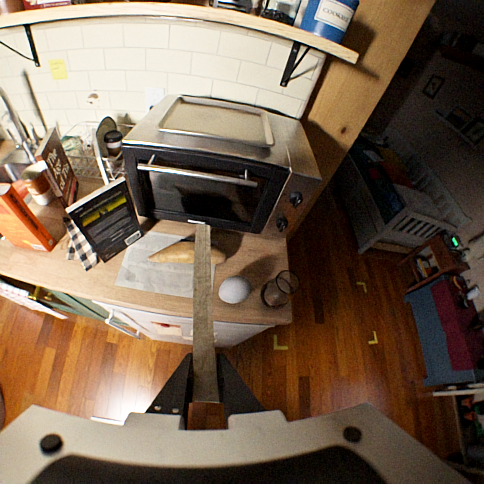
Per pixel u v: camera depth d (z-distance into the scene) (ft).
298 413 3.358
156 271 1.549
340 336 4.555
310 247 5.962
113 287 1.385
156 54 1.526
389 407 3.614
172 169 1.161
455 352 3.414
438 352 3.986
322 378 3.881
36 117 1.817
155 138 1.225
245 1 0.923
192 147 1.243
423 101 6.476
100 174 1.980
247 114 1.727
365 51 1.622
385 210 5.421
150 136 1.229
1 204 0.845
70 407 2.393
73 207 0.979
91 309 2.535
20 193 1.823
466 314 3.802
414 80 6.563
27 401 2.117
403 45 1.465
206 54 1.574
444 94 5.385
